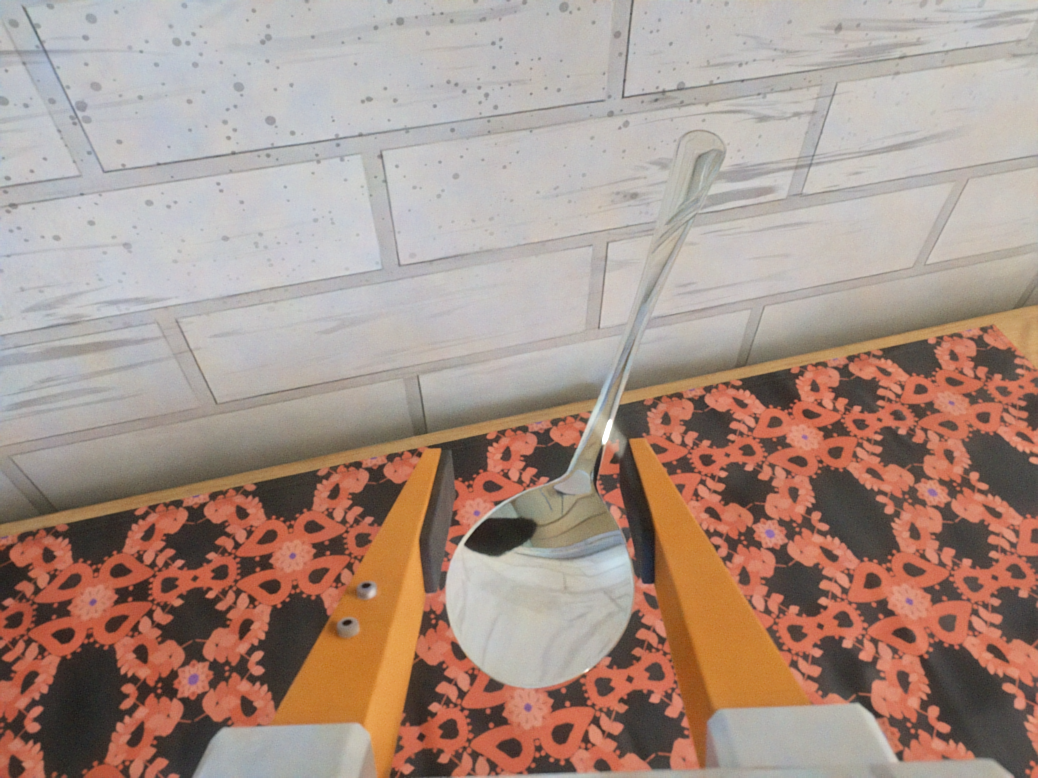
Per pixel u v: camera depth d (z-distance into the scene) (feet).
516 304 1.405
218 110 1.000
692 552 0.346
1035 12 1.224
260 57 0.964
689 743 1.142
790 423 1.537
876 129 1.319
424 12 0.976
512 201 1.231
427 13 0.978
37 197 1.023
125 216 1.076
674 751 1.135
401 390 1.498
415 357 1.439
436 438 1.521
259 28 0.938
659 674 1.209
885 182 1.420
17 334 1.173
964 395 1.582
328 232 1.183
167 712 1.175
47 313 1.159
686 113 1.193
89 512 1.414
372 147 1.096
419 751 1.136
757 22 1.109
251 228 1.143
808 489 1.434
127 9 0.886
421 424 1.592
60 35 0.888
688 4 1.061
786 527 1.381
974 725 1.157
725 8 1.079
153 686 1.201
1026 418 1.542
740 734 0.235
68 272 1.117
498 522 0.469
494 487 1.440
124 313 1.196
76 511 1.415
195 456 1.483
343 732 0.246
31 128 0.956
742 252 1.460
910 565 1.331
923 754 1.130
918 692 1.189
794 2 1.100
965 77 1.285
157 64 0.939
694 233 1.389
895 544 1.358
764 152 1.292
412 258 1.263
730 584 0.321
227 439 1.471
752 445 1.501
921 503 1.413
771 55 1.156
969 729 1.153
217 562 1.341
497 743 1.143
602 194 1.268
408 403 1.532
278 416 1.461
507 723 1.162
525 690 1.194
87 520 1.398
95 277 1.135
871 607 1.281
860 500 1.418
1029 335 1.700
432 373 1.484
